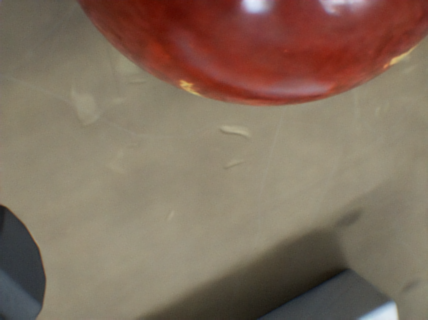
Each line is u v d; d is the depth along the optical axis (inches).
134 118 4.79
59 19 4.44
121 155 4.82
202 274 5.29
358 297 5.49
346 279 5.65
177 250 5.16
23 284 3.48
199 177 5.07
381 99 5.45
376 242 5.79
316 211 5.50
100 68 4.62
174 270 5.19
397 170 5.68
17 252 3.52
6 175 4.58
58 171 4.70
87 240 4.89
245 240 5.34
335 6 3.27
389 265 5.91
